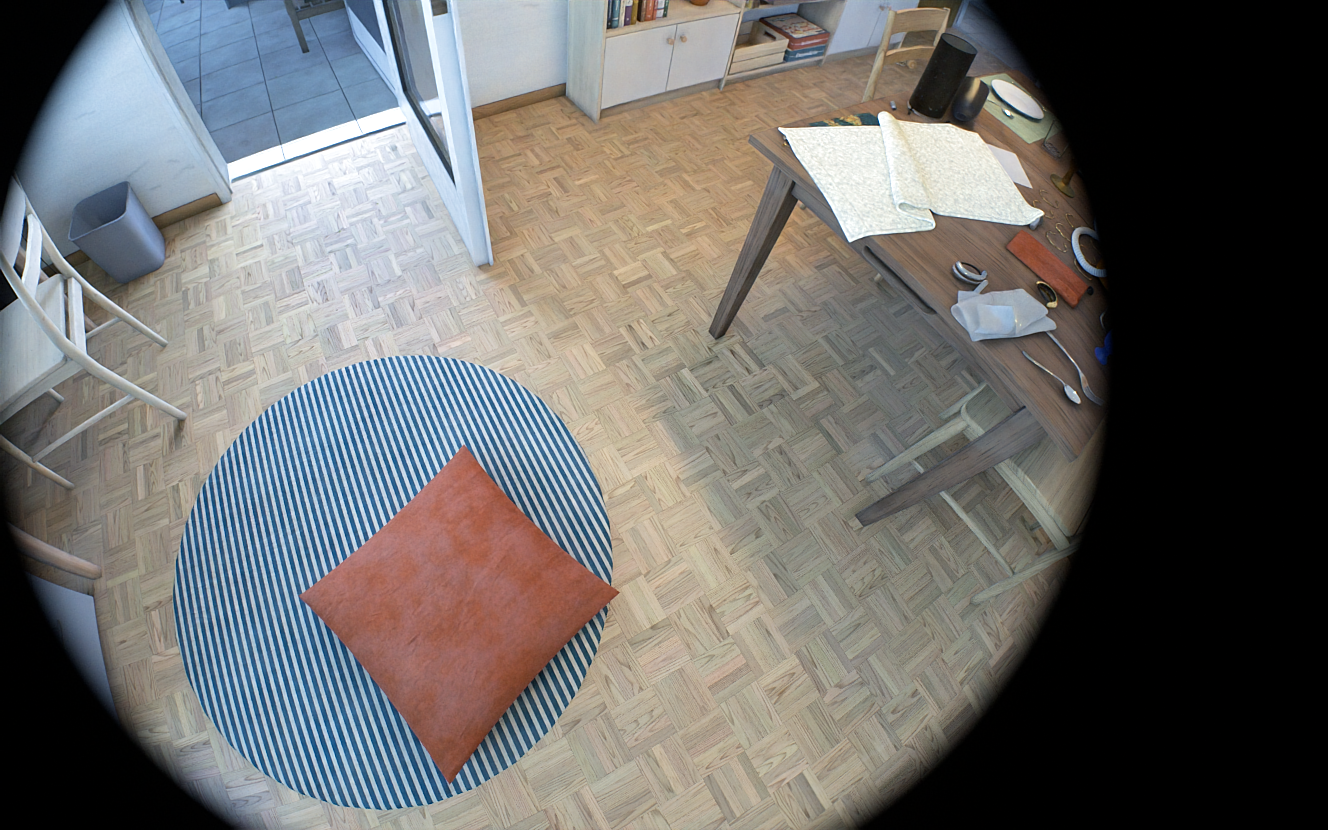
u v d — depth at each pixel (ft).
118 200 5.931
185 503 4.535
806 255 6.209
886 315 5.684
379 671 3.432
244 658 3.795
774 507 4.492
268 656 3.814
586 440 4.880
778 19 8.594
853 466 4.684
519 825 3.211
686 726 3.564
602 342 5.511
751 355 5.397
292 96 8.535
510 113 7.984
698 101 8.174
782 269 6.078
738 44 8.834
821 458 4.739
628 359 5.386
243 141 7.811
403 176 7.132
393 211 6.722
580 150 7.409
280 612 4.010
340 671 3.773
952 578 4.058
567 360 5.387
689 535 4.375
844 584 4.096
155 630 3.887
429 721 3.266
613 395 5.148
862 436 4.853
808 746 3.430
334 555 4.282
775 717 3.565
